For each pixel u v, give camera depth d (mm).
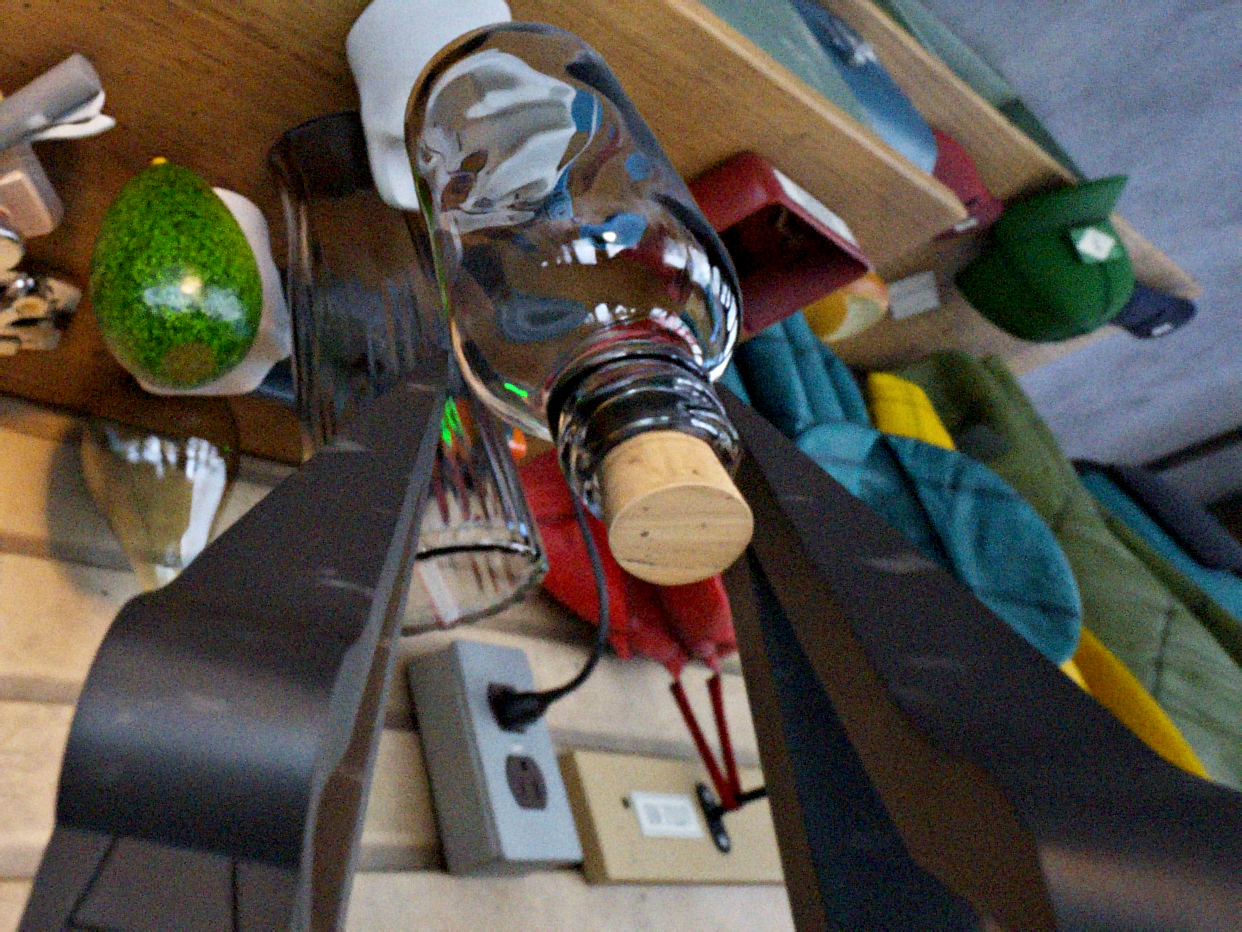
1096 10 1892
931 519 1038
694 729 837
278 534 115
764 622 129
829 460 1039
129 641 92
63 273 560
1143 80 2057
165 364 412
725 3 614
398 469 126
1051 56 1966
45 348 600
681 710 847
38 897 83
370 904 614
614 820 746
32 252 546
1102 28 1930
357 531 116
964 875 88
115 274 421
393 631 130
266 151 517
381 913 616
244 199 534
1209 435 3416
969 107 1256
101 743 87
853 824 116
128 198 453
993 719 97
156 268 414
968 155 1291
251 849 85
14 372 623
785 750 121
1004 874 83
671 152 565
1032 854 80
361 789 119
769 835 850
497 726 684
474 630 794
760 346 1203
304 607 105
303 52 473
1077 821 81
